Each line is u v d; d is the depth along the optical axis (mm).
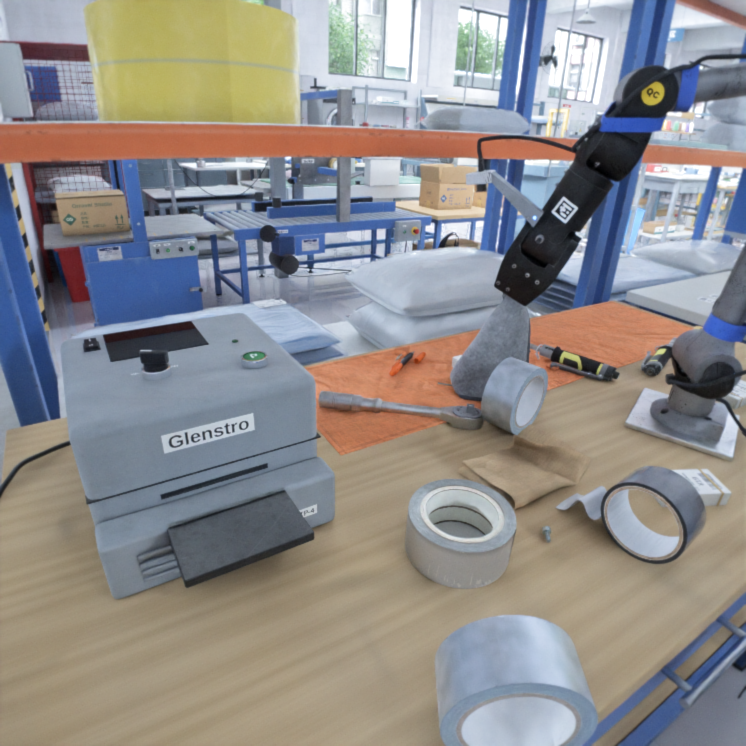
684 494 495
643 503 614
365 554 529
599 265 1348
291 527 465
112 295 2740
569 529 571
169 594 473
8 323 688
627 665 419
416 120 9227
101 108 790
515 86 1453
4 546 515
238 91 760
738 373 658
